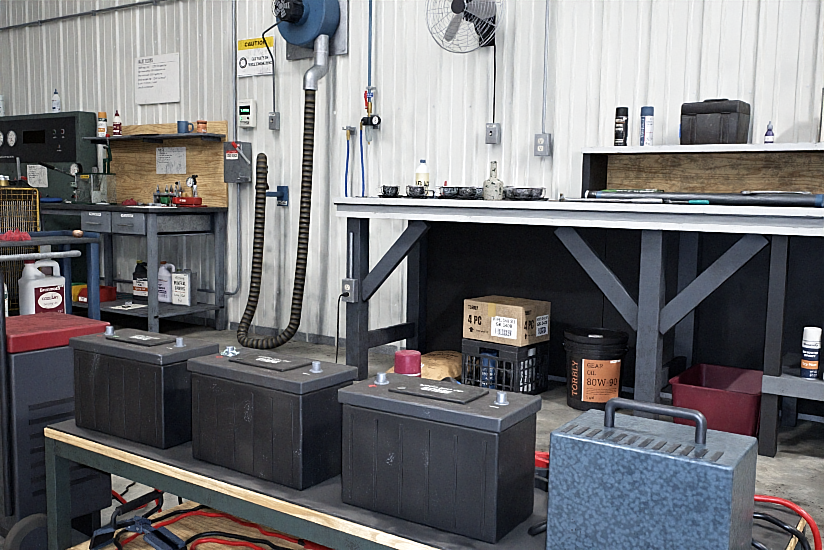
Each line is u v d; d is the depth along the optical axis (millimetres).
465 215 3861
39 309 3569
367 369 4432
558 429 1243
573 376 3874
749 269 3834
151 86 6188
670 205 3290
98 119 6316
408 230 4136
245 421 1614
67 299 3832
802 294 3712
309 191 5086
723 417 3416
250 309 5324
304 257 5124
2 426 2106
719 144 3612
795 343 3745
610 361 3799
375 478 1436
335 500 1502
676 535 1133
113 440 1835
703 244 3945
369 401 1424
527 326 3992
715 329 3944
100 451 1819
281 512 1513
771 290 3160
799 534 1377
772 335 3171
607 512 1189
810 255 3681
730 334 3906
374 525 1393
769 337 3178
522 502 1403
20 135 6962
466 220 3850
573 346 3856
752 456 1190
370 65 4950
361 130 5027
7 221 3630
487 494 1318
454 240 4746
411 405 1377
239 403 1620
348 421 1461
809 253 3683
